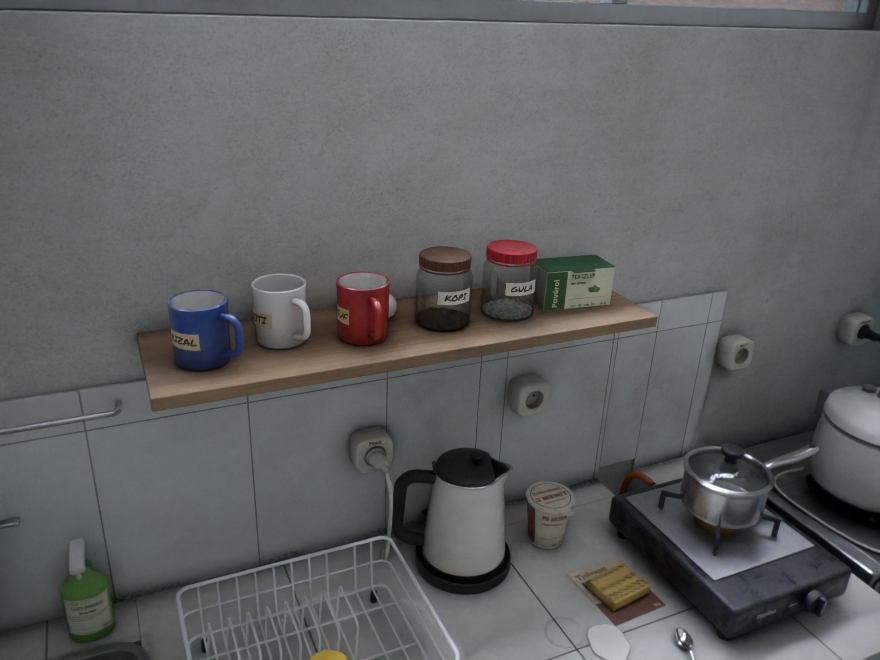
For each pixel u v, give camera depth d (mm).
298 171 1160
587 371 1564
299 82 1109
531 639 1273
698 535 1401
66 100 996
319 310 1258
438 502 1341
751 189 1567
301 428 1331
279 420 1307
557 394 1554
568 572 1425
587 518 1575
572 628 1299
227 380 1024
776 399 1878
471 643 1261
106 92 1011
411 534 1403
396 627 1287
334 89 1134
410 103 1192
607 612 1334
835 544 1527
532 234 1384
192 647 1232
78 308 1104
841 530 1569
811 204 1659
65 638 1240
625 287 1528
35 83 974
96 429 1178
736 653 1262
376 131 1187
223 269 1171
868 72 1576
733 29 1392
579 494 1650
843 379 1963
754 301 1705
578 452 1647
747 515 1350
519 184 1332
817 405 1735
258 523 1372
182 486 1279
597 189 1405
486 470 1336
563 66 1278
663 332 1612
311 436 1347
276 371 1053
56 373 1127
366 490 1445
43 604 1257
